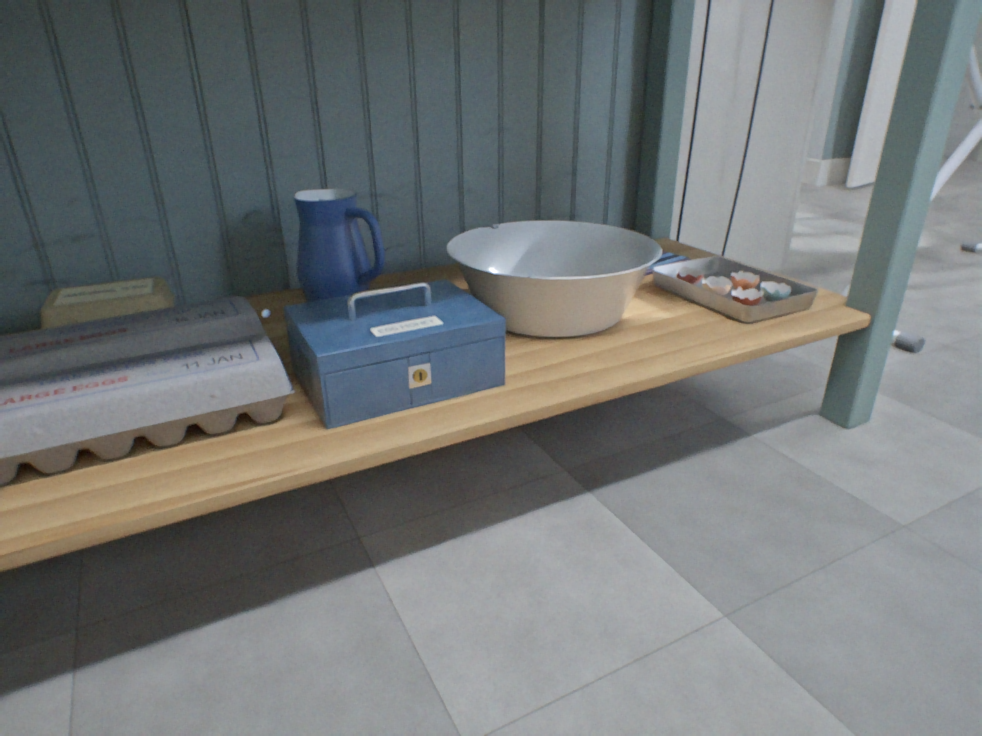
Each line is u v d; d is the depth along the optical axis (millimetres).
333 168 1058
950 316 1455
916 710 584
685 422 1048
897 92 849
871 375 992
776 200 1572
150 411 609
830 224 2244
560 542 793
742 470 926
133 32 869
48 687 615
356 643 659
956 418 1050
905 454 958
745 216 1543
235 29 922
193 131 946
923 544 782
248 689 612
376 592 722
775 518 829
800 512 840
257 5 924
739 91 1391
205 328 747
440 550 782
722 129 1409
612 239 1017
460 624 680
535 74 1159
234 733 572
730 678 617
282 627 678
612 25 1192
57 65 846
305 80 990
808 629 669
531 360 818
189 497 569
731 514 838
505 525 823
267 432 667
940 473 914
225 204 1003
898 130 858
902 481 898
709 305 967
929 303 1532
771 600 705
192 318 767
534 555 773
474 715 586
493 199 1214
